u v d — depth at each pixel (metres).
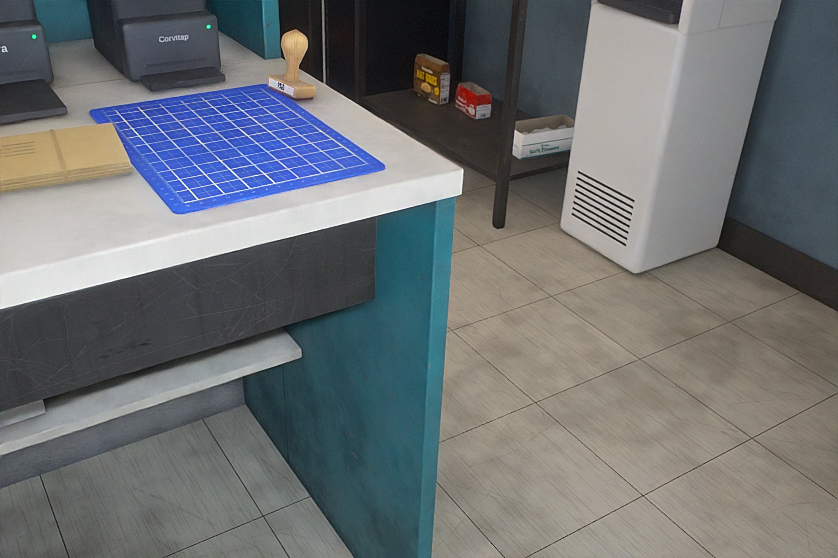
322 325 1.222
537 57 2.784
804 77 1.996
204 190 0.777
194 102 0.983
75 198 0.759
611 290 2.125
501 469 1.556
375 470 1.191
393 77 3.079
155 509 1.442
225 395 1.651
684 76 1.904
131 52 1.015
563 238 2.360
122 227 0.715
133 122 0.920
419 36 3.059
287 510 1.451
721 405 1.742
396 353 1.036
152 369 1.263
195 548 1.373
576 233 2.314
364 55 2.828
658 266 2.204
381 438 1.144
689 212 2.161
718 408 1.733
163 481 1.499
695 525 1.454
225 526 1.415
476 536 1.416
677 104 1.936
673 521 1.461
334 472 1.340
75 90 1.012
